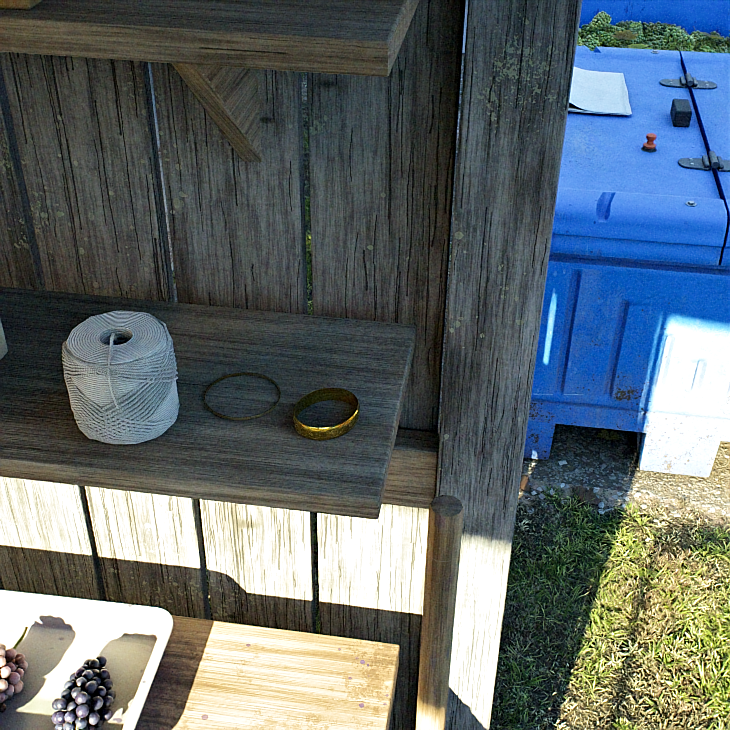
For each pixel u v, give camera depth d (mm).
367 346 978
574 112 2874
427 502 1147
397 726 1450
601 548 2569
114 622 1226
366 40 597
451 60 902
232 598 1350
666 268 2427
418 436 1128
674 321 2498
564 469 2819
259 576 1318
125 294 1099
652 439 2728
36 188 1042
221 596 1351
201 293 1083
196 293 1084
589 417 2719
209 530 1284
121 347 822
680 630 2355
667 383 2608
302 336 991
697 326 2496
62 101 982
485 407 1042
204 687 1181
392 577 1282
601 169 2555
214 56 615
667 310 2483
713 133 2754
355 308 1064
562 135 868
